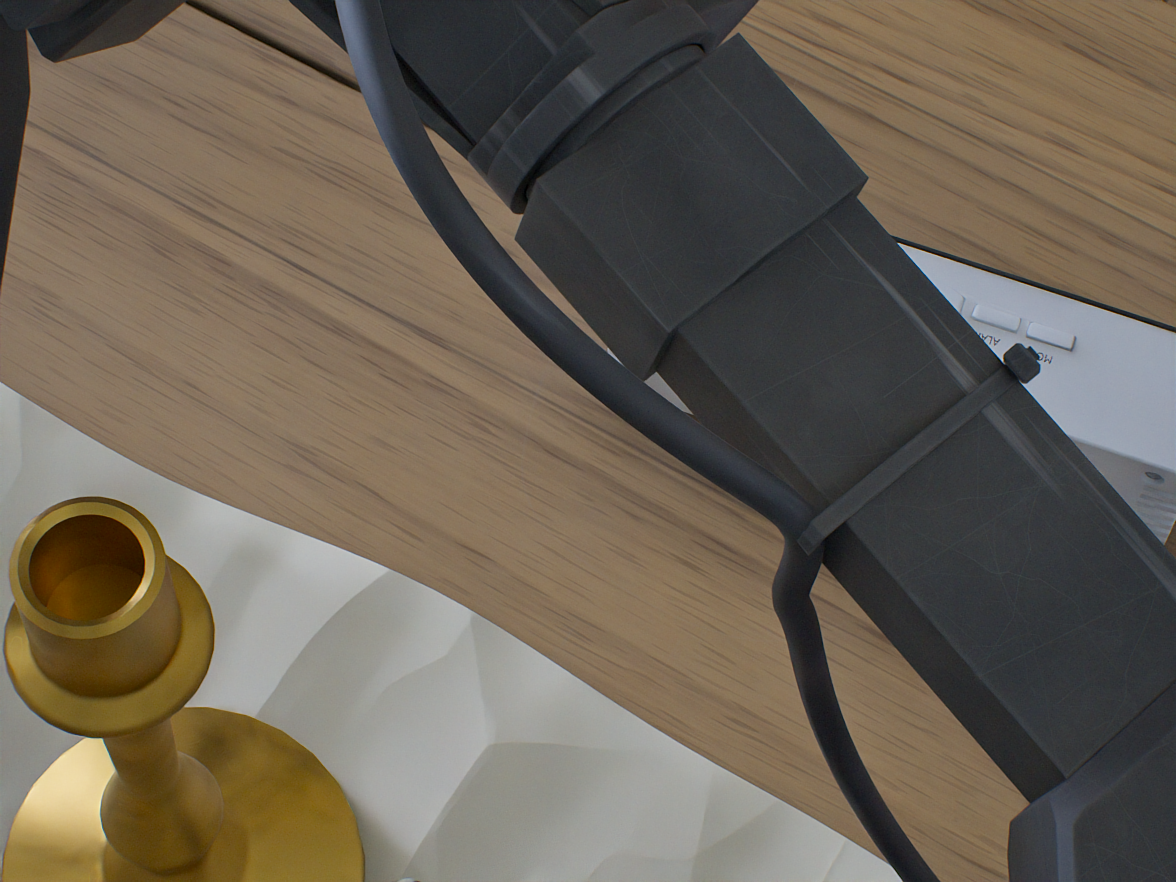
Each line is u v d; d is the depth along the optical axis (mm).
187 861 690
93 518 584
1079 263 830
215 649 770
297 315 818
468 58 498
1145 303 825
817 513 484
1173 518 756
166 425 801
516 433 802
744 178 488
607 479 796
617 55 482
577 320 819
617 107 484
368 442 800
